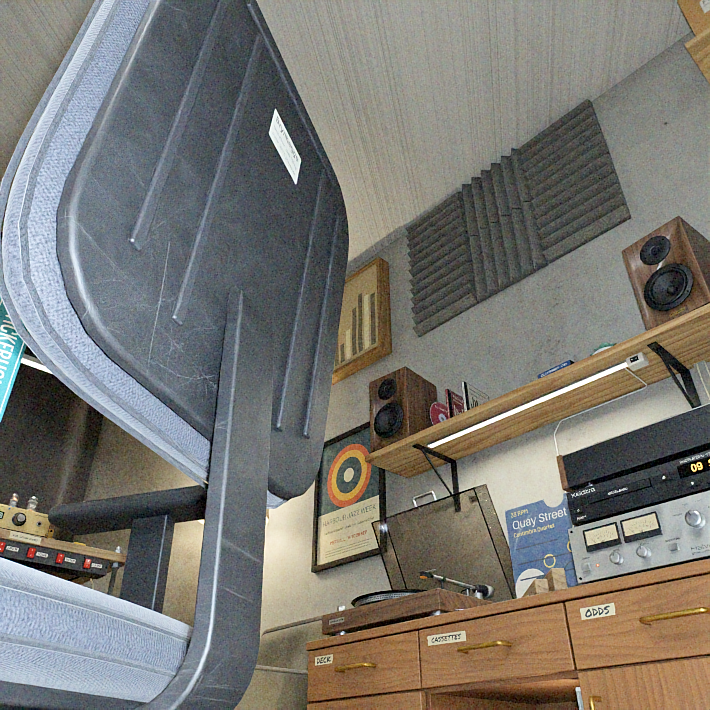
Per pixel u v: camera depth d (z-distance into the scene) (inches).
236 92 22.97
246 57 24.01
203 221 19.72
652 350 63.81
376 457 85.07
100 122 16.09
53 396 98.72
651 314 63.65
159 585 30.08
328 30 84.24
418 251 108.79
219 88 21.79
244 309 20.85
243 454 18.64
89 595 17.17
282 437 23.95
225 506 17.00
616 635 45.03
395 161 102.32
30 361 75.19
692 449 48.59
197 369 18.91
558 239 86.58
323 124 96.39
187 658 15.00
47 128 15.84
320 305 28.94
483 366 89.10
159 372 17.15
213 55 21.60
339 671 61.86
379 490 93.84
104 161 15.82
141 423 18.16
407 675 56.70
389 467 87.87
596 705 44.23
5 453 89.81
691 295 60.82
